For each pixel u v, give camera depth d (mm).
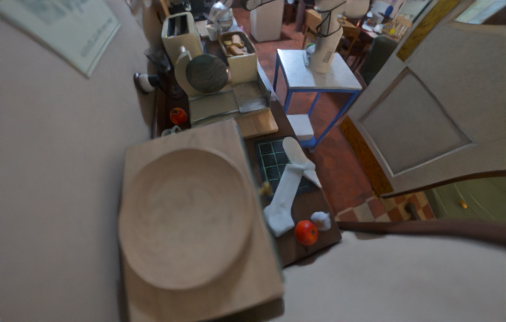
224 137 305
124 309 190
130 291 181
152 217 219
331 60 683
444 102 613
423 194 1393
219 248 207
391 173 1153
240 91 560
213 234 215
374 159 1305
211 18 655
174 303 182
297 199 453
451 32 510
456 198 997
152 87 465
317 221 389
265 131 522
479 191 850
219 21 807
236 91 559
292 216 431
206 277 190
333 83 697
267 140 534
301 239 361
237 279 203
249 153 512
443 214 1133
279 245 396
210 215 226
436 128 707
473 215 900
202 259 199
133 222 213
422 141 828
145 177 246
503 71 445
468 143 556
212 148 293
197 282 186
